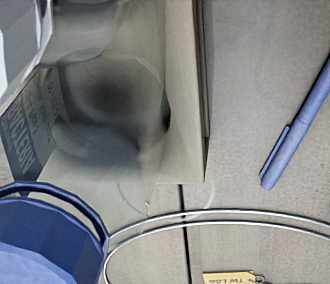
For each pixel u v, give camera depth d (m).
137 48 0.198
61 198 0.145
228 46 0.239
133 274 0.367
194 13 0.191
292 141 0.256
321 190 0.284
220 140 0.275
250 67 0.243
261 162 0.279
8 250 0.124
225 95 0.256
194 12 0.191
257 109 0.258
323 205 0.291
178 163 0.232
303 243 0.315
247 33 0.233
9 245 0.124
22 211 0.134
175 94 0.209
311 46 0.231
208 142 0.261
